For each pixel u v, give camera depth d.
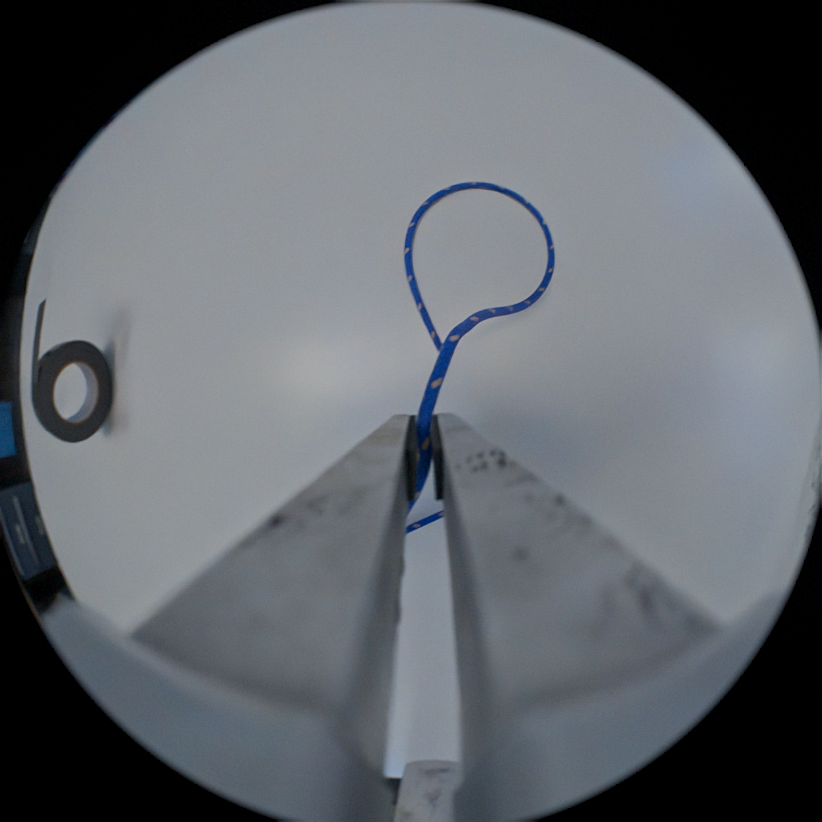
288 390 0.191
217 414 0.201
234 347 0.193
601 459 0.170
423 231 0.168
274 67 0.155
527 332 0.167
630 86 0.111
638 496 0.168
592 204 0.149
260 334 0.189
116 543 0.253
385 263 0.173
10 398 0.817
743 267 0.127
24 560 0.539
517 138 0.148
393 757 0.242
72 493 0.266
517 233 0.160
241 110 0.167
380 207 0.169
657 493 0.166
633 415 0.163
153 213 0.192
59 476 0.273
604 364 0.163
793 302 0.112
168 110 0.175
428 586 0.195
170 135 0.179
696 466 0.158
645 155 0.130
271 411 0.194
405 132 0.158
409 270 0.168
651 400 0.160
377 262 0.174
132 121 0.184
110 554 0.261
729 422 0.149
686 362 0.152
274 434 0.196
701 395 0.152
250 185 0.177
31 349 0.269
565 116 0.137
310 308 0.182
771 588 0.144
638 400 0.162
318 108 0.161
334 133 0.164
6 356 0.746
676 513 0.164
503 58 0.130
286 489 0.199
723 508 0.156
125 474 0.229
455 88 0.145
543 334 0.166
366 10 0.125
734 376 0.144
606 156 0.139
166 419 0.210
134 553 0.246
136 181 0.192
